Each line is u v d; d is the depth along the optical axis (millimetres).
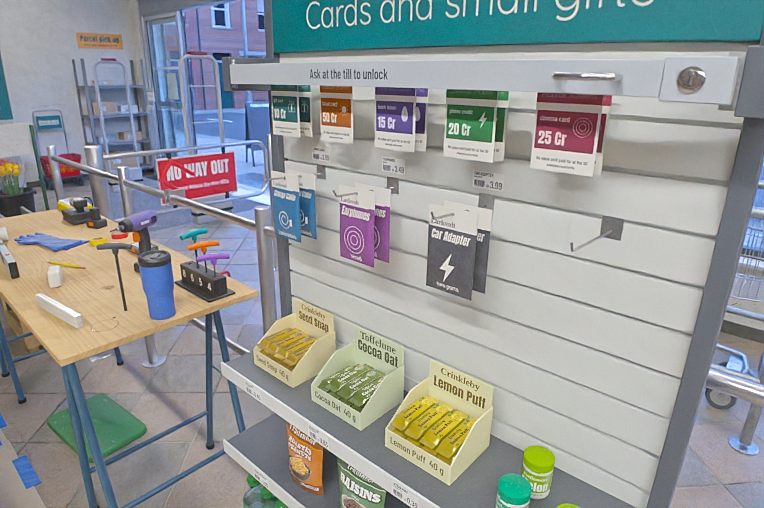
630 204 720
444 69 712
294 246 1305
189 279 1507
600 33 674
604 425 831
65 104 6426
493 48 803
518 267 871
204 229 1485
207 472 1790
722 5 575
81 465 1487
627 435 807
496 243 889
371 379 1072
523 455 855
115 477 1751
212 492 1702
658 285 720
